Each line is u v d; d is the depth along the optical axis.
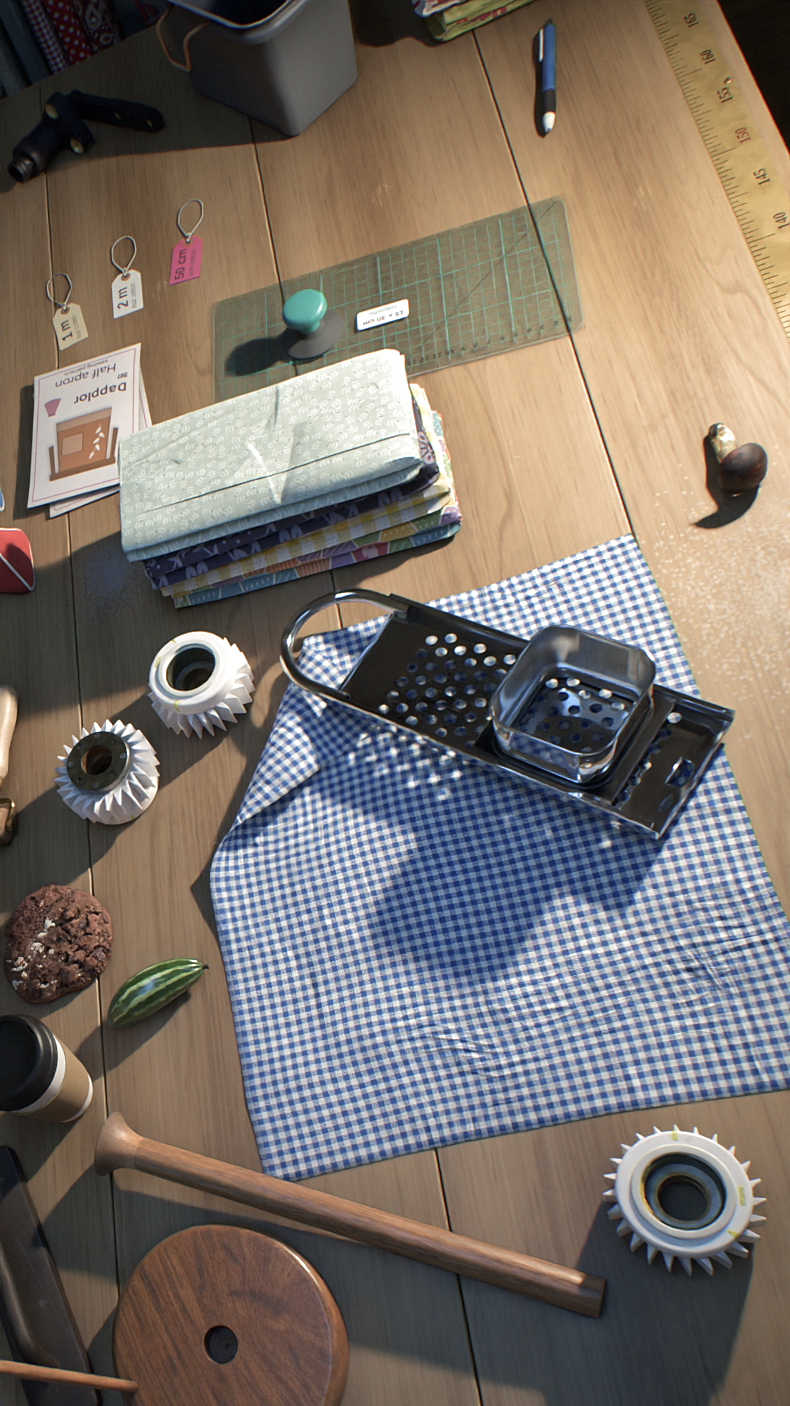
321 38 1.145
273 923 0.906
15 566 1.117
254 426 0.974
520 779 0.841
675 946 0.782
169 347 1.178
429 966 0.845
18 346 1.272
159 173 1.281
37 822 1.032
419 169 1.128
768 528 0.860
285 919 0.903
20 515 1.178
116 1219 0.872
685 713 0.826
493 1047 0.806
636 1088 0.761
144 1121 0.891
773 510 0.864
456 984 0.832
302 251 1.152
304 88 1.173
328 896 0.896
